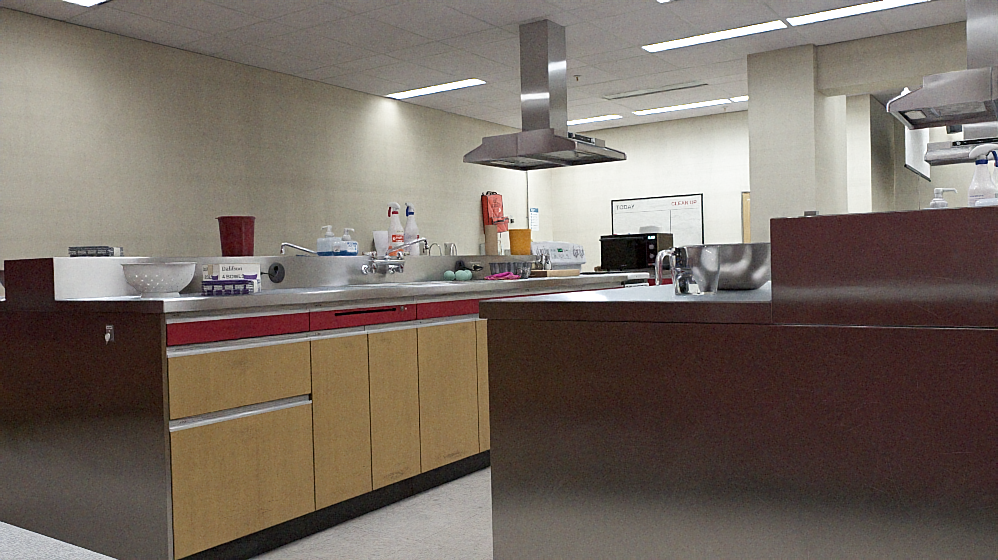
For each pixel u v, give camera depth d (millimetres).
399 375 3355
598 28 5981
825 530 1378
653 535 1558
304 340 2928
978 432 1247
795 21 5968
